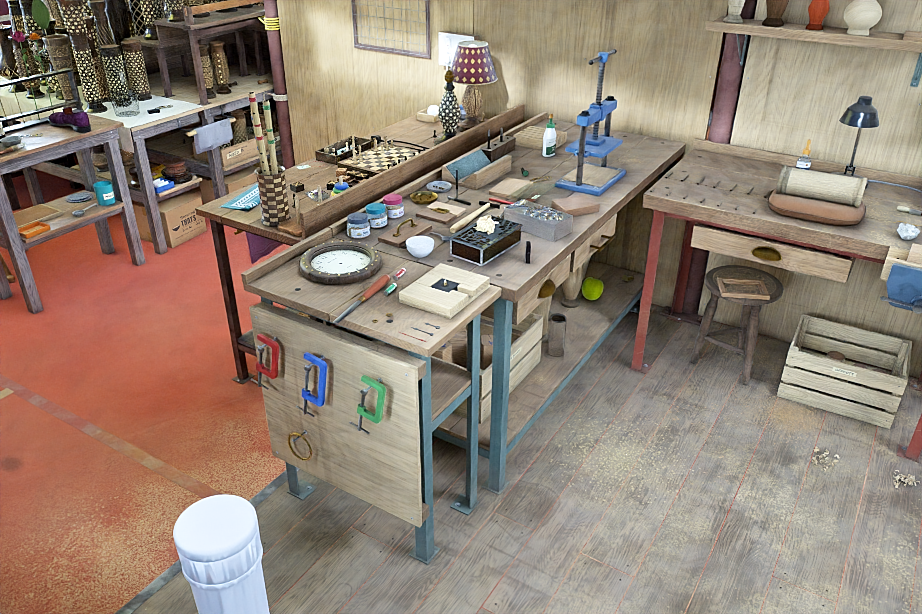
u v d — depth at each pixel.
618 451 2.684
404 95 3.829
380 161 3.012
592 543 2.321
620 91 3.218
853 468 2.611
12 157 3.176
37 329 3.375
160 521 2.395
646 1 3.003
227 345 3.267
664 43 3.036
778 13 2.663
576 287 3.153
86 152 3.756
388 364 1.881
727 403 2.923
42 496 2.488
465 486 2.531
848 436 2.757
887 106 2.715
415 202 2.579
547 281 2.307
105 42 3.994
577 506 2.454
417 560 2.263
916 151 2.727
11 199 4.487
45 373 3.086
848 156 2.854
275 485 2.532
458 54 3.246
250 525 1.810
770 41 2.827
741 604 2.131
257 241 2.848
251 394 2.967
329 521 2.396
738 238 2.625
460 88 3.635
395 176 2.749
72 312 3.503
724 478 2.567
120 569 2.233
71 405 2.905
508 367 2.277
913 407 2.905
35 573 2.219
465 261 2.203
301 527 2.374
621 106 3.244
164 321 3.437
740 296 2.824
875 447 2.706
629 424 2.813
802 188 2.517
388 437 2.009
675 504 2.463
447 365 2.243
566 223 2.336
